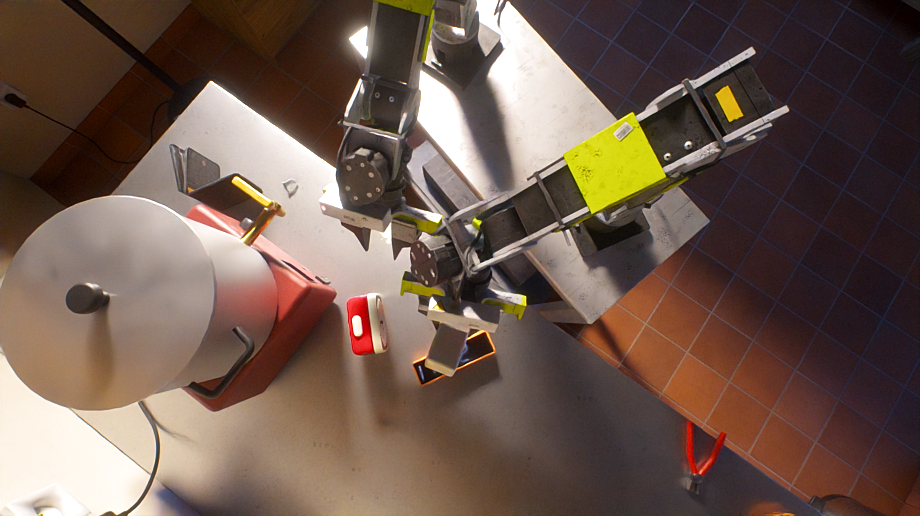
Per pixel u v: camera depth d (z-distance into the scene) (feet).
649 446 2.434
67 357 1.363
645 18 6.135
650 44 6.073
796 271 5.598
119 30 5.244
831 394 5.369
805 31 6.134
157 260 1.413
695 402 5.329
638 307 5.501
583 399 2.469
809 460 5.241
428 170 4.651
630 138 1.250
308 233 2.598
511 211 1.525
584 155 1.333
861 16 6.186
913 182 5.805
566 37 6.074
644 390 2.481
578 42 6.064
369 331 2.249
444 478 2.394
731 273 5.584
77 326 1.372
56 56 4.839
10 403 2.213
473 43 2.567
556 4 6.152
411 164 5.006
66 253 1.413
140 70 5.758
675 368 5.390
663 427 2.450
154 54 5.790
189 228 1.440
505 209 1.524
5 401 2.204
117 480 2.216
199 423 2.423
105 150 5.736
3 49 4.396
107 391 1.354
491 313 1.660
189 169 2.322
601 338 5.435
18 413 2.191
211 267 1.422
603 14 6.136
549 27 6.095
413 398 2.458
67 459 2.136
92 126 5.662
